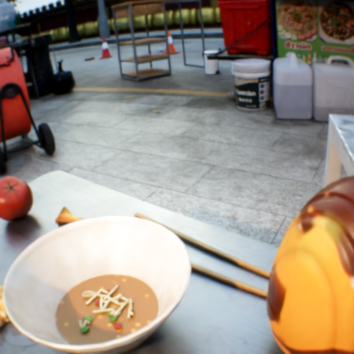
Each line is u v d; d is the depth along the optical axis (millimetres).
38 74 3836
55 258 305
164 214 444
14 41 3746
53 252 306
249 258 353
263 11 2553
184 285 236
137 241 318
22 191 441
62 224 441
